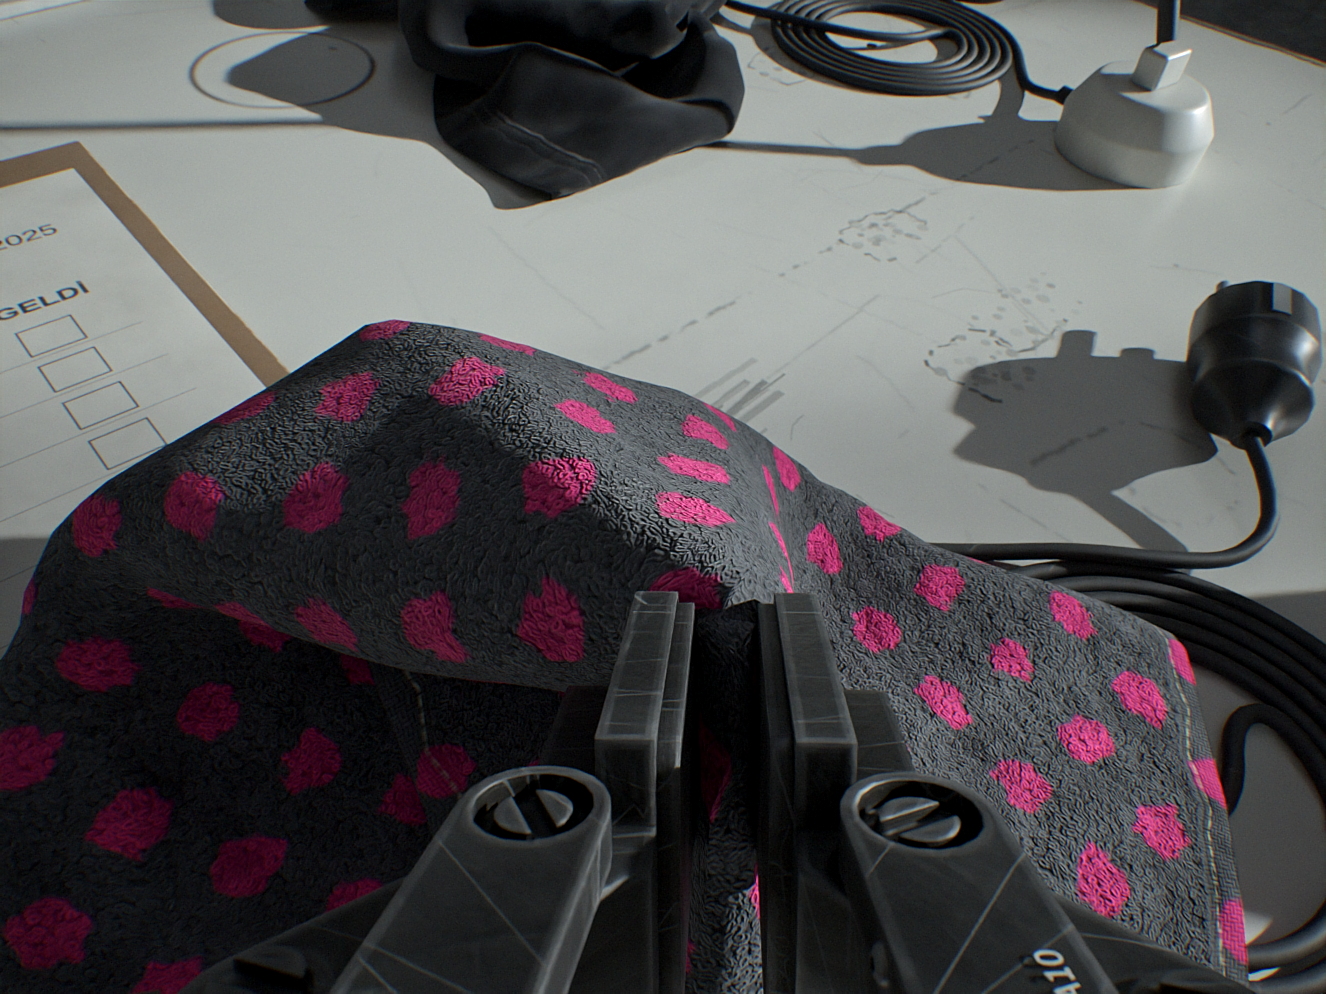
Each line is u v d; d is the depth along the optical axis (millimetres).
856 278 326
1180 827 185
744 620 114
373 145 363
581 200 347
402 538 138
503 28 383
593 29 381
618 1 381
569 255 323
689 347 295
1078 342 310
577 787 77
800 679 90
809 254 334
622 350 291
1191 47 487
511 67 361
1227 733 210
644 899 75
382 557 139
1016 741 189
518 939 59
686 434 166
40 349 266
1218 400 266
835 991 74
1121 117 371
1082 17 504
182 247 311
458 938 59
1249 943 184
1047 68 456
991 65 444
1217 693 222
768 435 270
